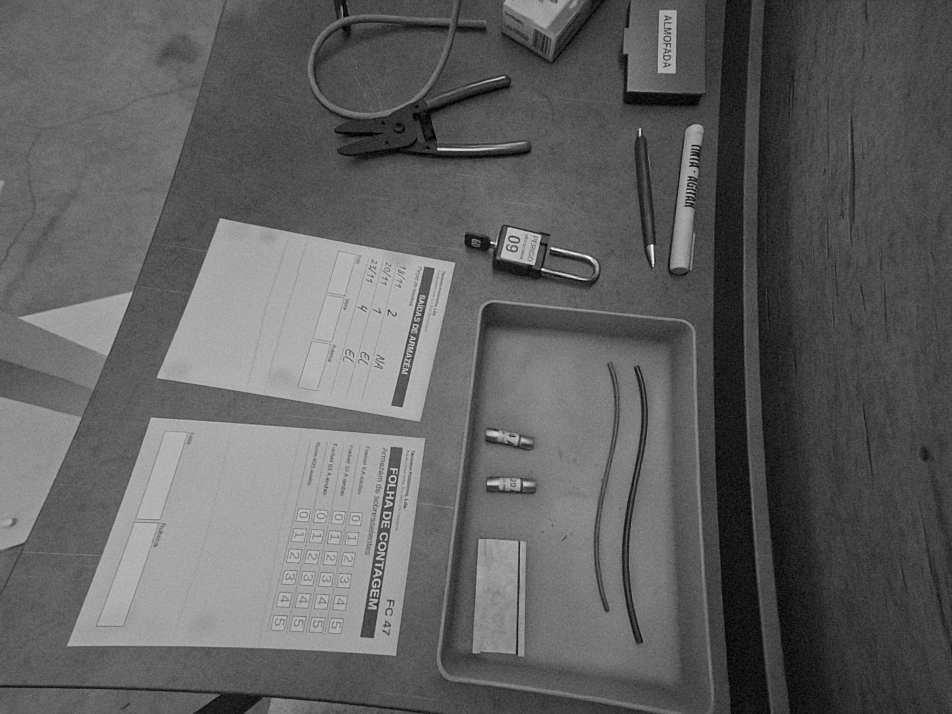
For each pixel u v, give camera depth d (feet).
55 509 1.334
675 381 1.417
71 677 1.236
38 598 1.279
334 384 1.436
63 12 5.594
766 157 1.752
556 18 1.710
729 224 1.511
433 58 1.783
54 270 4.792
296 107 1.709
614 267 1.568
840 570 1.190
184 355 1.452
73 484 1.351
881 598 1.083
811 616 1.270
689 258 1.531
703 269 1.571
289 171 1.639
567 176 1.661
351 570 1.298
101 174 5.090
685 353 1.384
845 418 1.215
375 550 1.312
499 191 1.639
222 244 1.556
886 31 1.315
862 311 1.209
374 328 1.489
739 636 1.217
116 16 5.614
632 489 1.347
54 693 3.875
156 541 1.313
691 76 1.711
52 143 5.165
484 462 1.373
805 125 1.563
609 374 1.455
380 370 1.451
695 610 1.200
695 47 1.743
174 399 1.417
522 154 1.682
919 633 1.003
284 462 1.371
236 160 1.644
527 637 1.256
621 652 1.254
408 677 1.237
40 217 4.938
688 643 1.217
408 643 1.256
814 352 1.347
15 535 4.116
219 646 1.250
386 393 1.431
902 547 1.044
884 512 1.089
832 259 1.335
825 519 1.245
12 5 5.585
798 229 1.499
